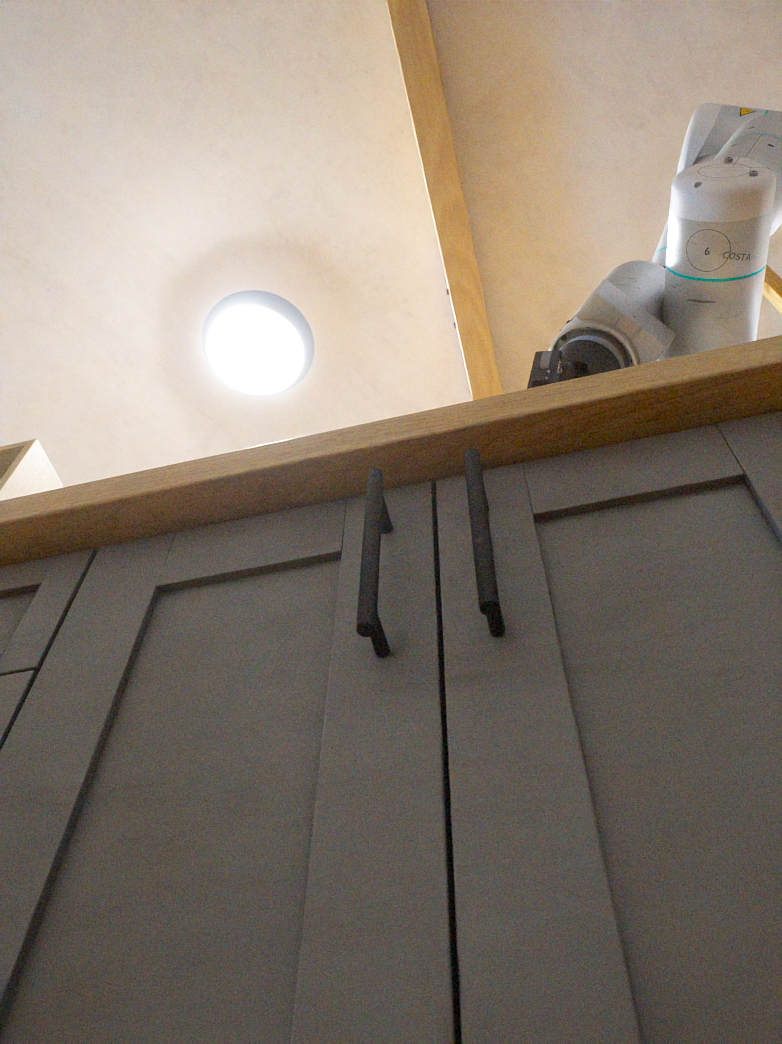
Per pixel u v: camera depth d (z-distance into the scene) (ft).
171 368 8.340
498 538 1.961
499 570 1.869
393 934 1.259
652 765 1.413
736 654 1.557
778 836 1.265
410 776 1.482
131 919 1.417
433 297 7.898
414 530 2.066
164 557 2.240
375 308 7.966
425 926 1.257
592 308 2.855
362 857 1.376
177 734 1.739
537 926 1.217
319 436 2.292
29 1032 1.301
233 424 8.690
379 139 7.120
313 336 8.132
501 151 7.104
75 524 2.340
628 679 1.571
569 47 6.580
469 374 7.891
